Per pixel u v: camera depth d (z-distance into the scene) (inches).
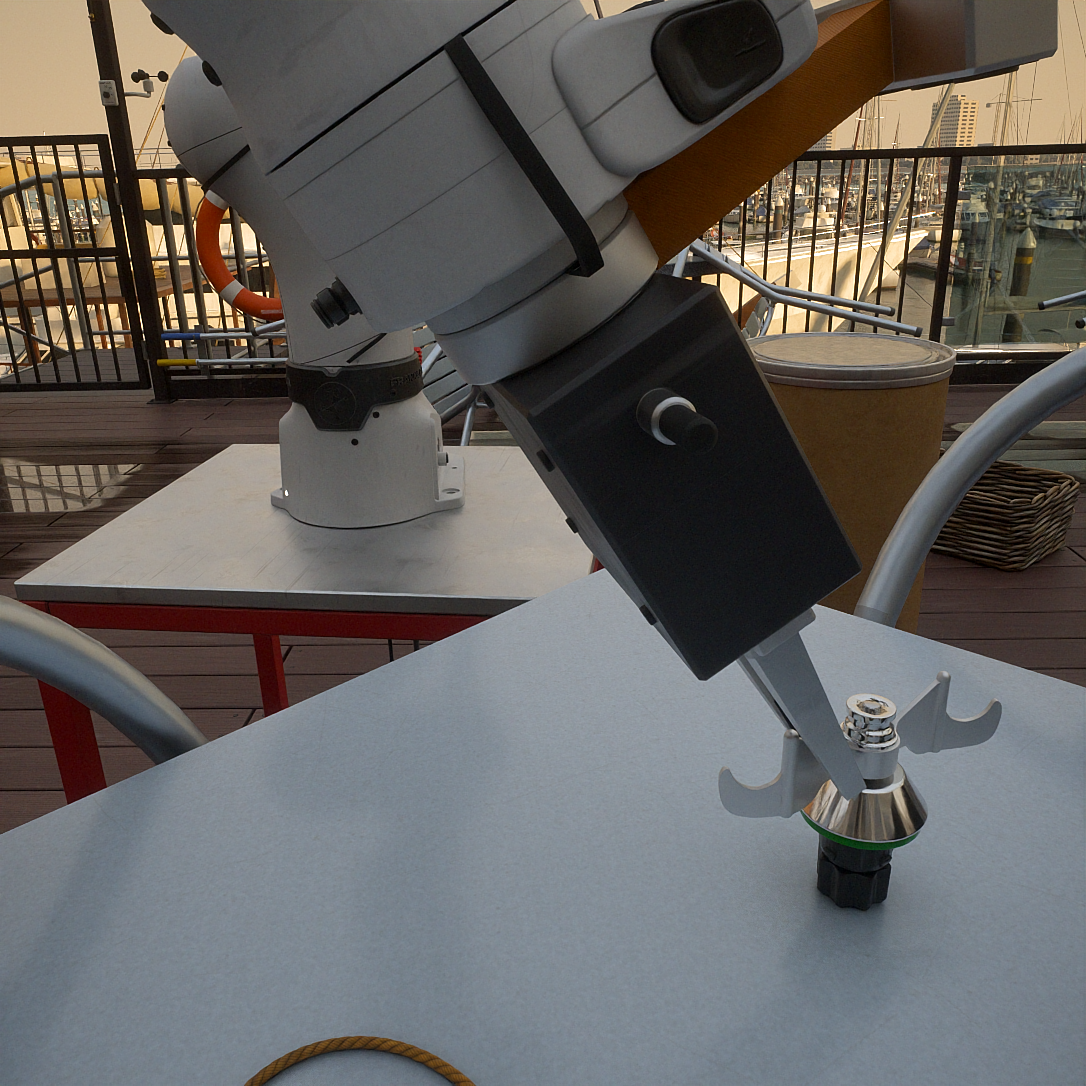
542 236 8.47
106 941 14.17
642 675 21.20
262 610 28.86
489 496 36.21
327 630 28.79
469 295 8.71
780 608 9.88
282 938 14.13
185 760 18.55
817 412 68.85
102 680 17.96
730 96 8.86
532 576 28.95
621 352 8.57
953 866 15.21
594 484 8.92
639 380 8.68
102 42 160.84
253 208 30.18
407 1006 12.92
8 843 16.34
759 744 18.55
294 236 30.29
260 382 182.26
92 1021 12.82
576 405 8.62
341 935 14.16
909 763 17.84
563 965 13.52
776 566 9.70
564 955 13.69
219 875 15.45
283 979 13.41
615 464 8.90
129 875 15.51
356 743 18.95
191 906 14.81
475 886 15.06
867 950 13.63
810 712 11.96
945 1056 11.99
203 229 167.16
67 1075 12.05
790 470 9.37
